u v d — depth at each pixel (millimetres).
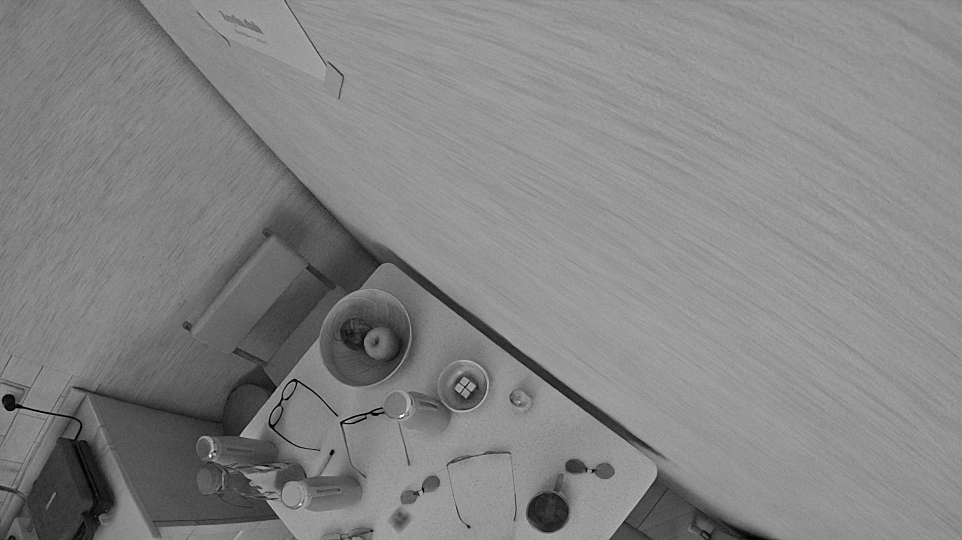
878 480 221
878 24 66
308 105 468
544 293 445
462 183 344
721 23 97
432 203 456
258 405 1441
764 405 275
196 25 517
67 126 704
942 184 78
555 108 183
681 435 548
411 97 272
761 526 733
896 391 150
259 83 550
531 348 828
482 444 904
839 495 296
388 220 746
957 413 123
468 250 520
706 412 386
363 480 922
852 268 126
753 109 112
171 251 1088
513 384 941
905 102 73
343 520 894
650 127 152
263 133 993
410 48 220
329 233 1563
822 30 78
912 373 134
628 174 186
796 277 154
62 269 837
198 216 1106
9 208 665
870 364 153
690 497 1185
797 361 200
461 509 858
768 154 121
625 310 324
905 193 90
